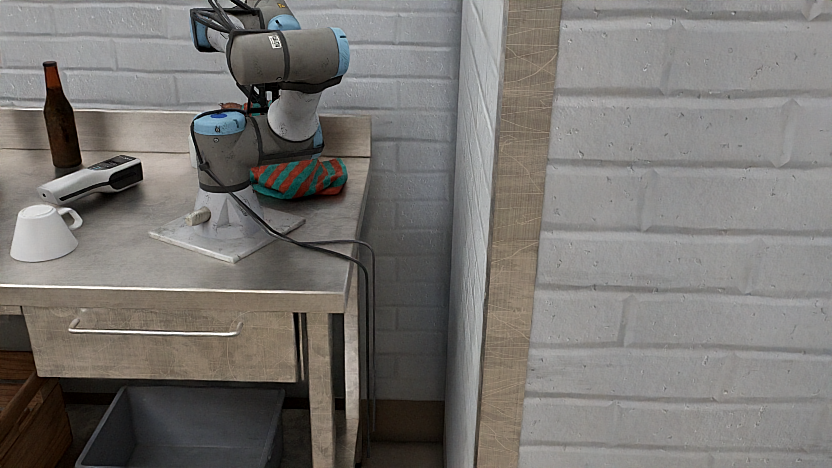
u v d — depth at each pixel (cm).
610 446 99.0
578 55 77.8
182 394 187.9
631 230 86.0
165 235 136.9
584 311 90.5
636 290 89.3
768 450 99.1
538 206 84.7
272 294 122.1
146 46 177.2
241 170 134.5
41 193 145.4
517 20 76.2
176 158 176.6
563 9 75.9
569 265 88.0
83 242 136.2
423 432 223.9
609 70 78.4
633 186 83.8
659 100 79.7
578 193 84.2
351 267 133.1
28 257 128.8
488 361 93.4
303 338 132.3
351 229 143.5
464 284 139.6
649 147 81.9
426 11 173.2
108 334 124.4
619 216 85.3
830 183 83.4
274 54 113.1
